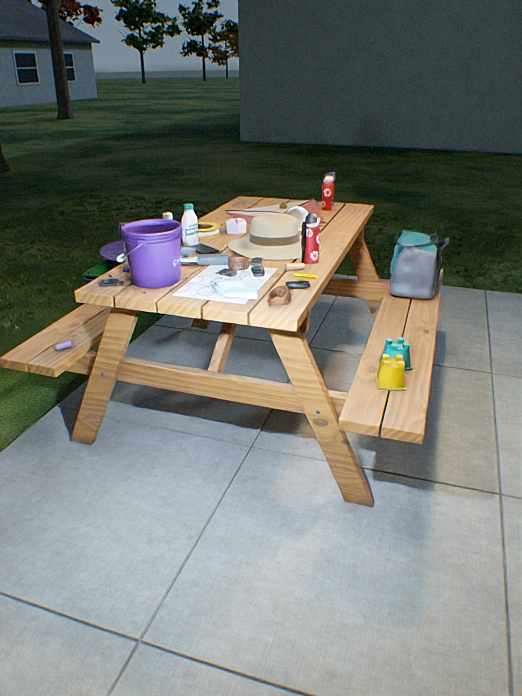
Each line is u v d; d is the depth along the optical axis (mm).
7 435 2312
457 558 1713
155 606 1568
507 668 1384
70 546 1768
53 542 1783
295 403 1883
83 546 1769
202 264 1961
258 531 1827
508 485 2012
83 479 2062
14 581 1641
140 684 1360
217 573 1674
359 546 1765
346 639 1471
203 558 1726
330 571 1677
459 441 2256
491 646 1441
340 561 1711
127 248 1736
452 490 1994
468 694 1326
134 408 2494
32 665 1401
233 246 2121
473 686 1344
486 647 1439
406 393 1763
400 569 1680
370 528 1834
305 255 1968
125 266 1908
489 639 1460
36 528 1838
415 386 1801
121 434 2317
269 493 1992
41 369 1948
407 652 1433
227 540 1793
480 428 2335
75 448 2232
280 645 1457
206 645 1458
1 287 3862
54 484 2036
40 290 3822
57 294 3753
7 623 1511
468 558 1712
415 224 5323
